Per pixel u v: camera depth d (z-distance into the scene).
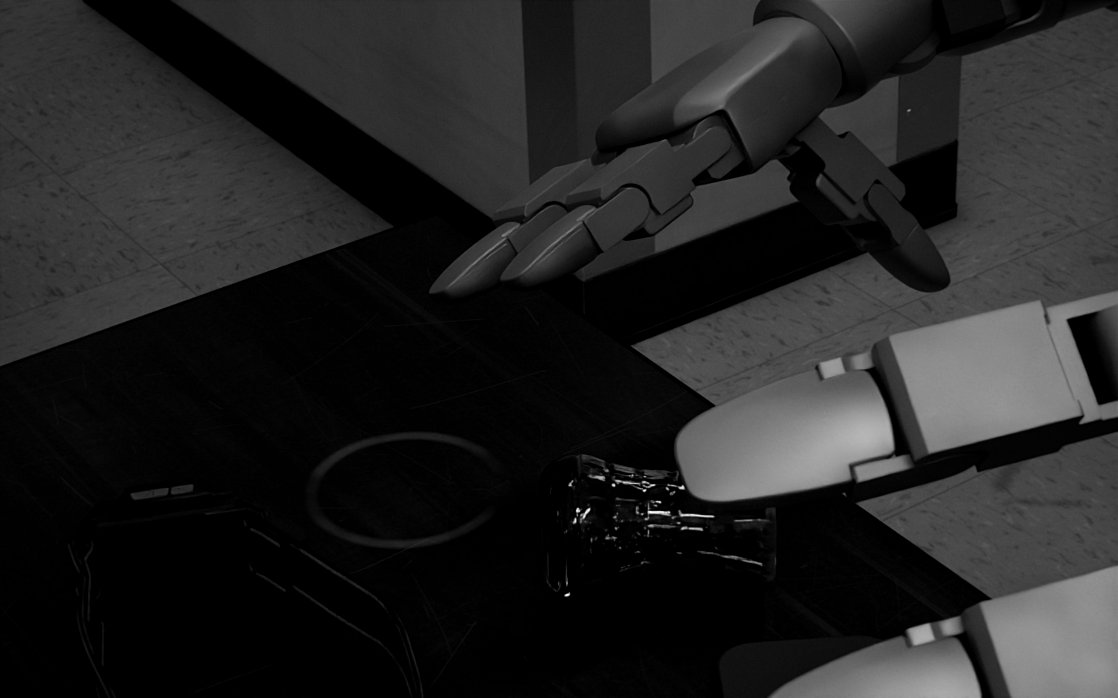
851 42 0.978
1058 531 2.472
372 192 3.087
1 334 2.874
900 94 2.894
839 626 0.912
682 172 0.922
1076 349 0.505
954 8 1.005
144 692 0.893
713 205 2.797
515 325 1.103
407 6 2.864
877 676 0.476
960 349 0.497
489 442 1.024
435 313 1.114
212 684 0.896
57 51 3.546
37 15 3.661
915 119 2.926
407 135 2.968
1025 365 0.496
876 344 0.499
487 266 0.947
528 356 1.080
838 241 2.933
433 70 2.862
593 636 0.913
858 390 0.497
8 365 1.090
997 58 3.413
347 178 3.133
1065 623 0.476
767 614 0.920
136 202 3.140
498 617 0.925
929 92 2.921
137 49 3.539
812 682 0.477
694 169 0.925
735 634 0.911
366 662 0.904
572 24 2.575
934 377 0.494
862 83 0.987
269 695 0.890
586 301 2.742
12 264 3.016
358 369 1.076
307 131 3.188
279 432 1.036
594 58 2.608
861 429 0.494
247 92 3.305
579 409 1.043
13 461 1.024
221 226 3.077
